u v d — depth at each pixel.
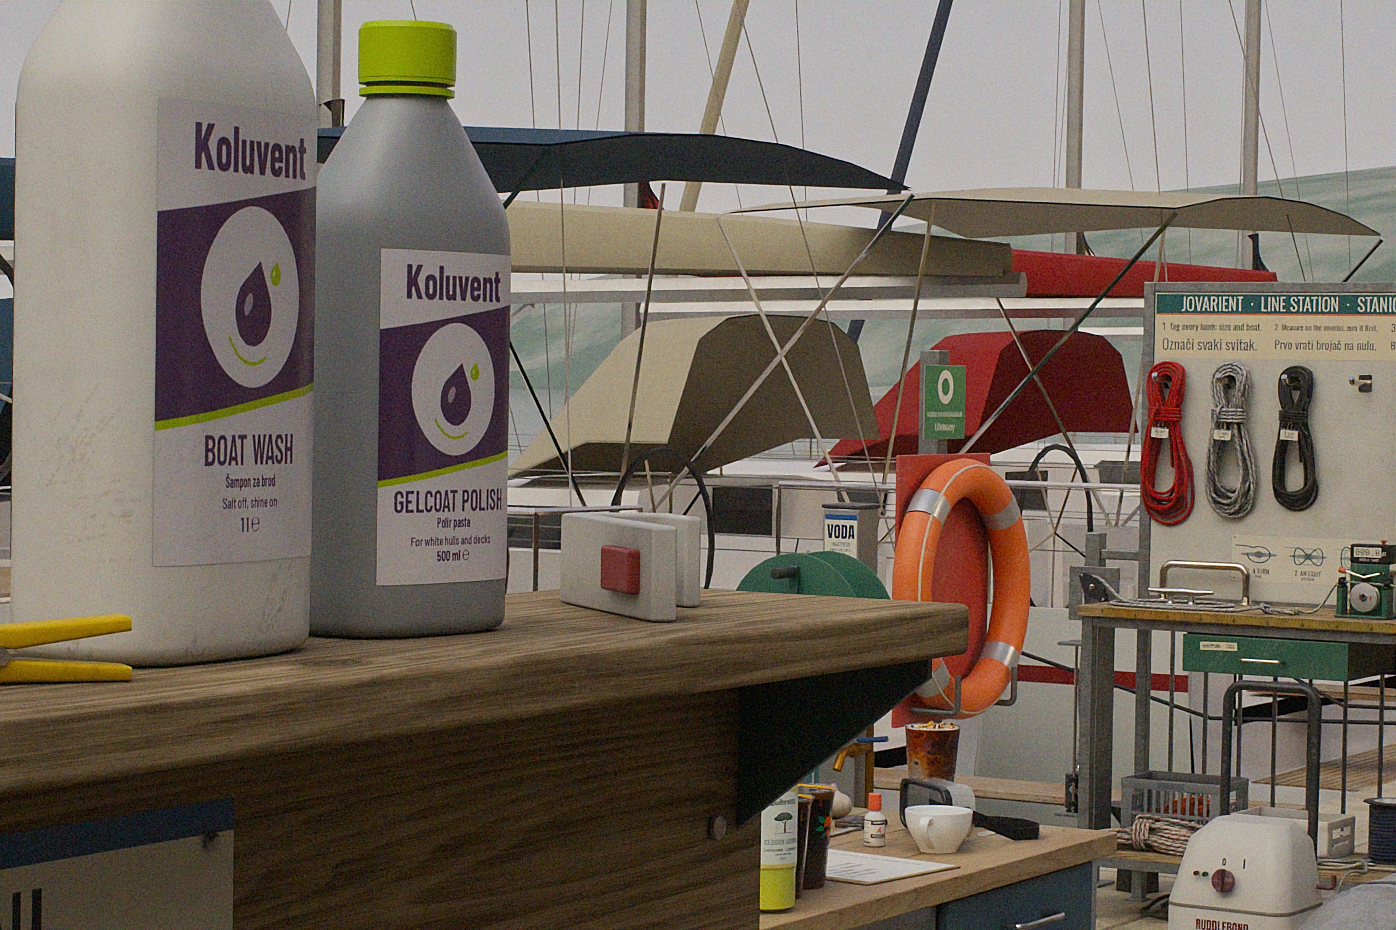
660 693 1.088
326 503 1.065
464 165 1.090
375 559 1.062
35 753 0.830
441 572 1.079
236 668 0.957
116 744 0.857
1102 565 10.026
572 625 1.140
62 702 0.854
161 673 0.938
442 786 1.146
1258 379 9.549
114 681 0.912
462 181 1.087
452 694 0.985
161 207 0.946
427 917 1.140
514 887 1.186
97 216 0.945
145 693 0.881
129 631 0.946
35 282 0.955
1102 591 9.562
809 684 1.303
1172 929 7.461
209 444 0.962
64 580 0.952
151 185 0.944
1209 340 9.626
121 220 0.943
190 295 0.953
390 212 1.061
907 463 8.652
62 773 0.839
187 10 0.959
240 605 0.978
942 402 8.830
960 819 4.796
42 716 0.833
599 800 1.233
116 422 0.945
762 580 7.836
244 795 1.052
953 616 1.271
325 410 1.065
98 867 0.992
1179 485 9.639
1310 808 7.528
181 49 0.952
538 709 1.026
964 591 8.962
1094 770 9.530
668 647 1.091
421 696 0.972
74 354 0.949
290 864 1.074
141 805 1.009
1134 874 9.767
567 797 1.214
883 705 1.286
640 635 1.102
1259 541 9.554
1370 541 9.380
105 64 0.944
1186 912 7.435
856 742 7.911
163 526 0.949
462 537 1.087
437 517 1.077
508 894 1.183
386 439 1.062
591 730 1.227
